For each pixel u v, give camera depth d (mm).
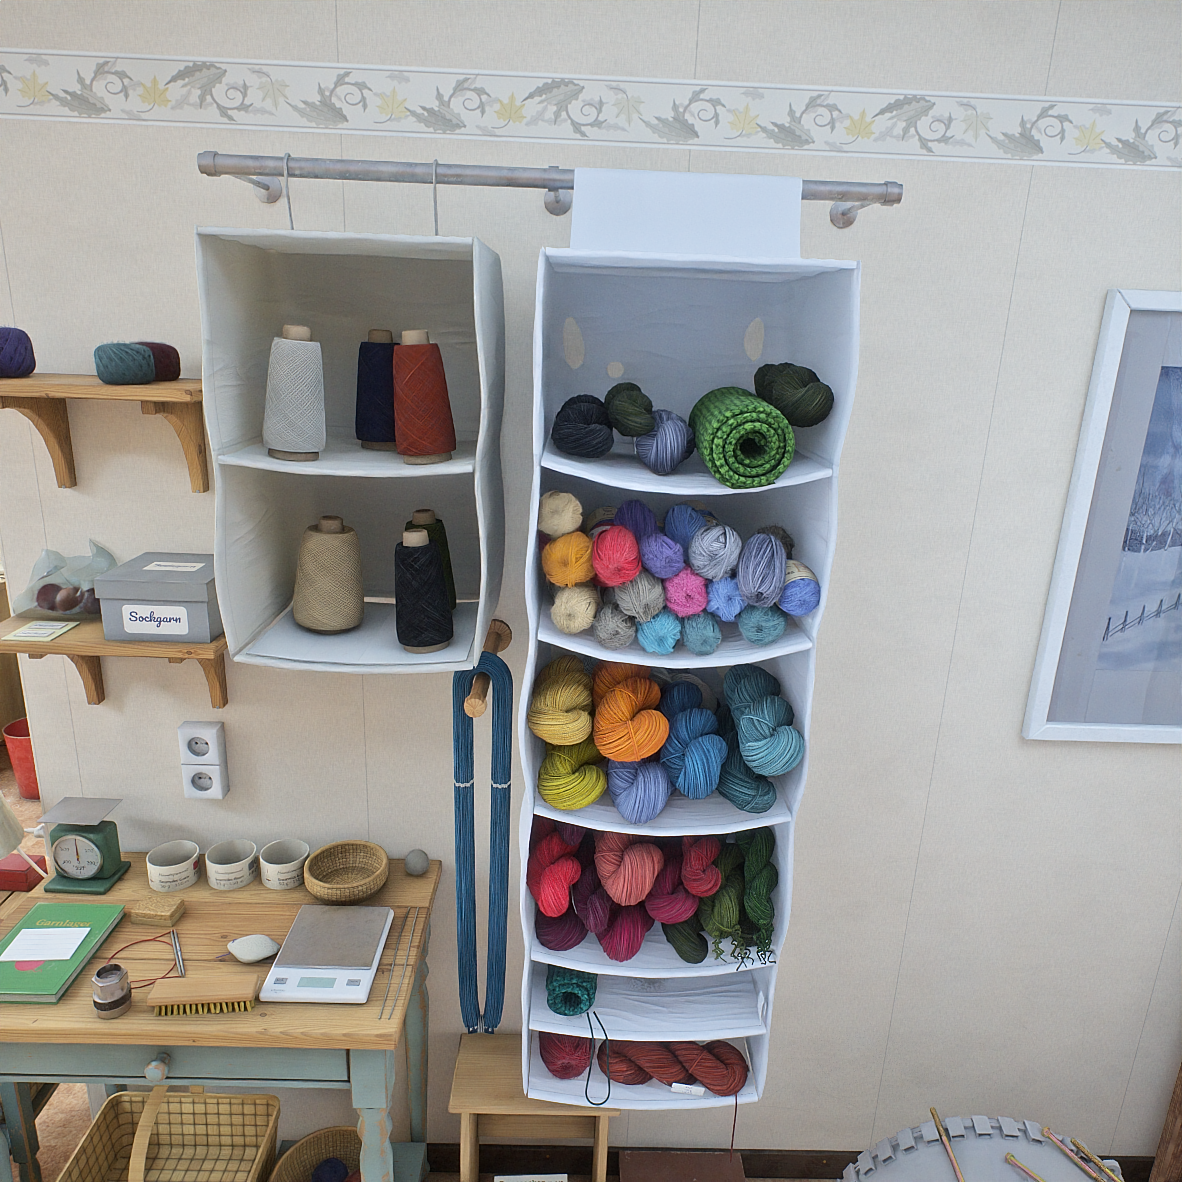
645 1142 1917
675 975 1298
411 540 1216
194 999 1283
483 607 1187
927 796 1680
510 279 1402
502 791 1413
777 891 1324
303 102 1325
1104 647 1584
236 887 1583
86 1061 1313
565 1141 1913
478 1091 1667
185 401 1256
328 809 1672
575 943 1293
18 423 1457
